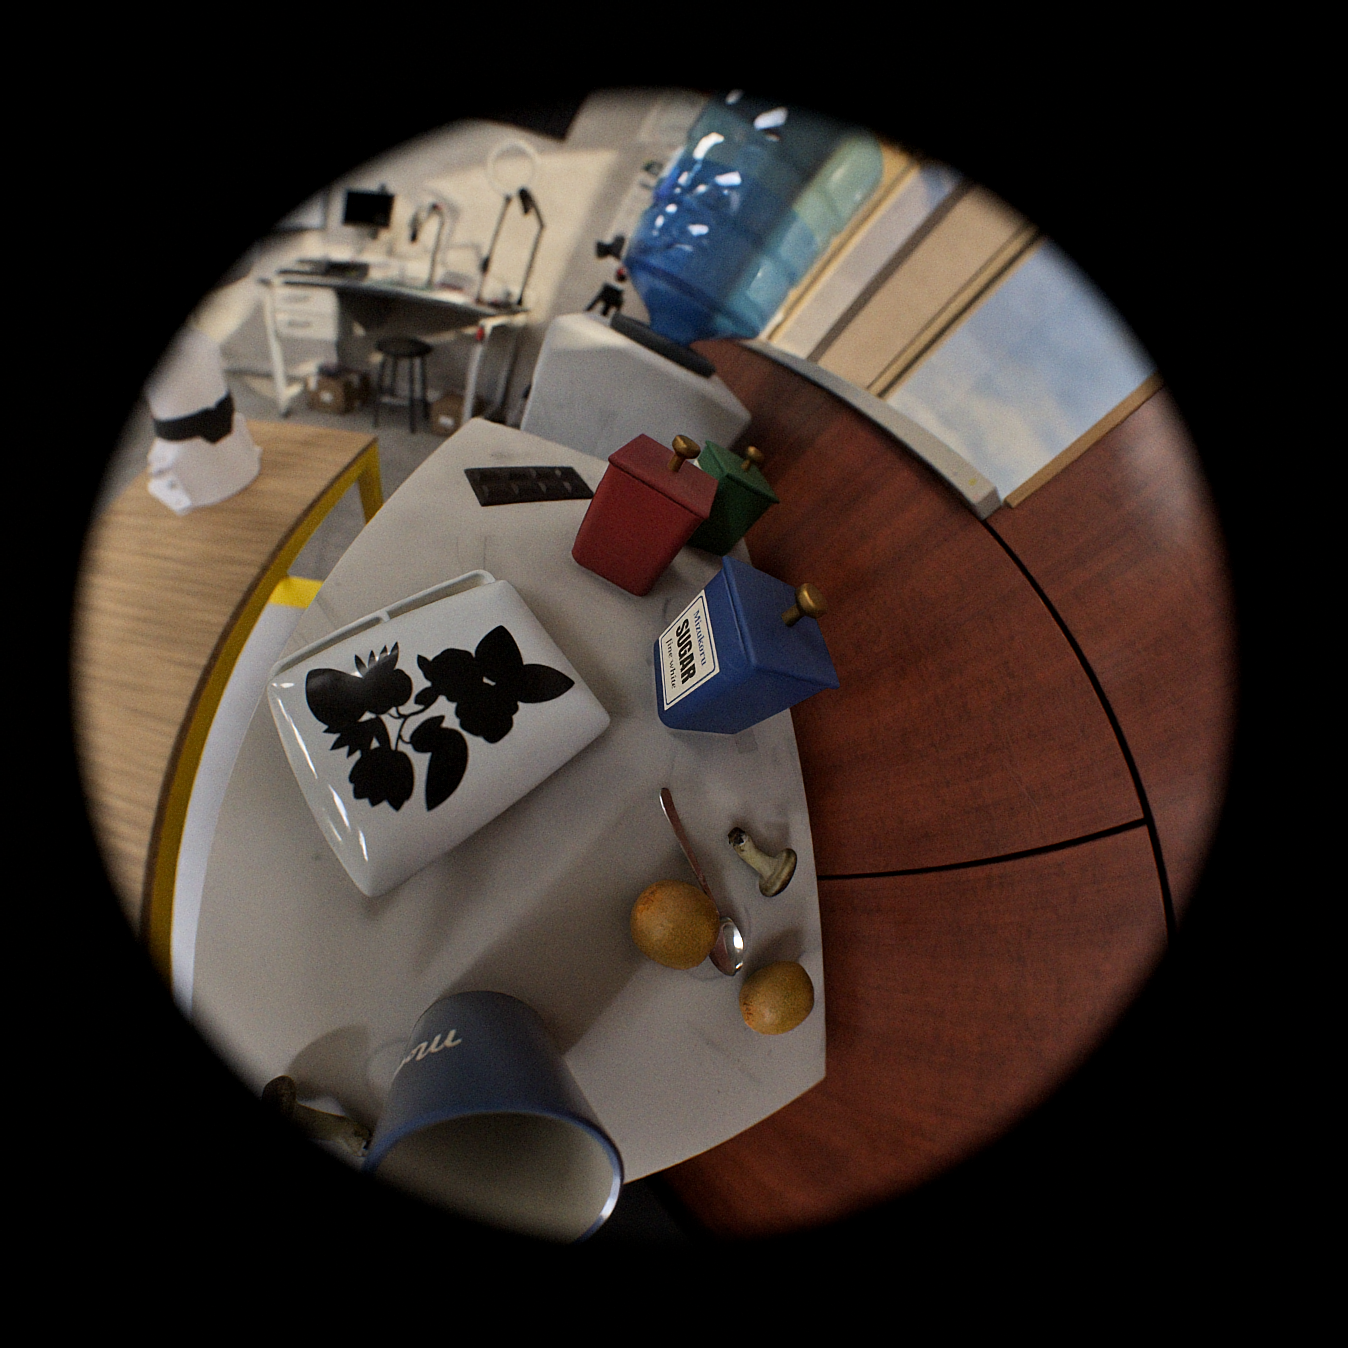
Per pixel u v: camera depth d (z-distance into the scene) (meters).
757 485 0.306
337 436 0.370
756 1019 0.129
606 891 0.162
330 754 0.093
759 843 0.225
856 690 0.279
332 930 0.086
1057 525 0.127
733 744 0.259
